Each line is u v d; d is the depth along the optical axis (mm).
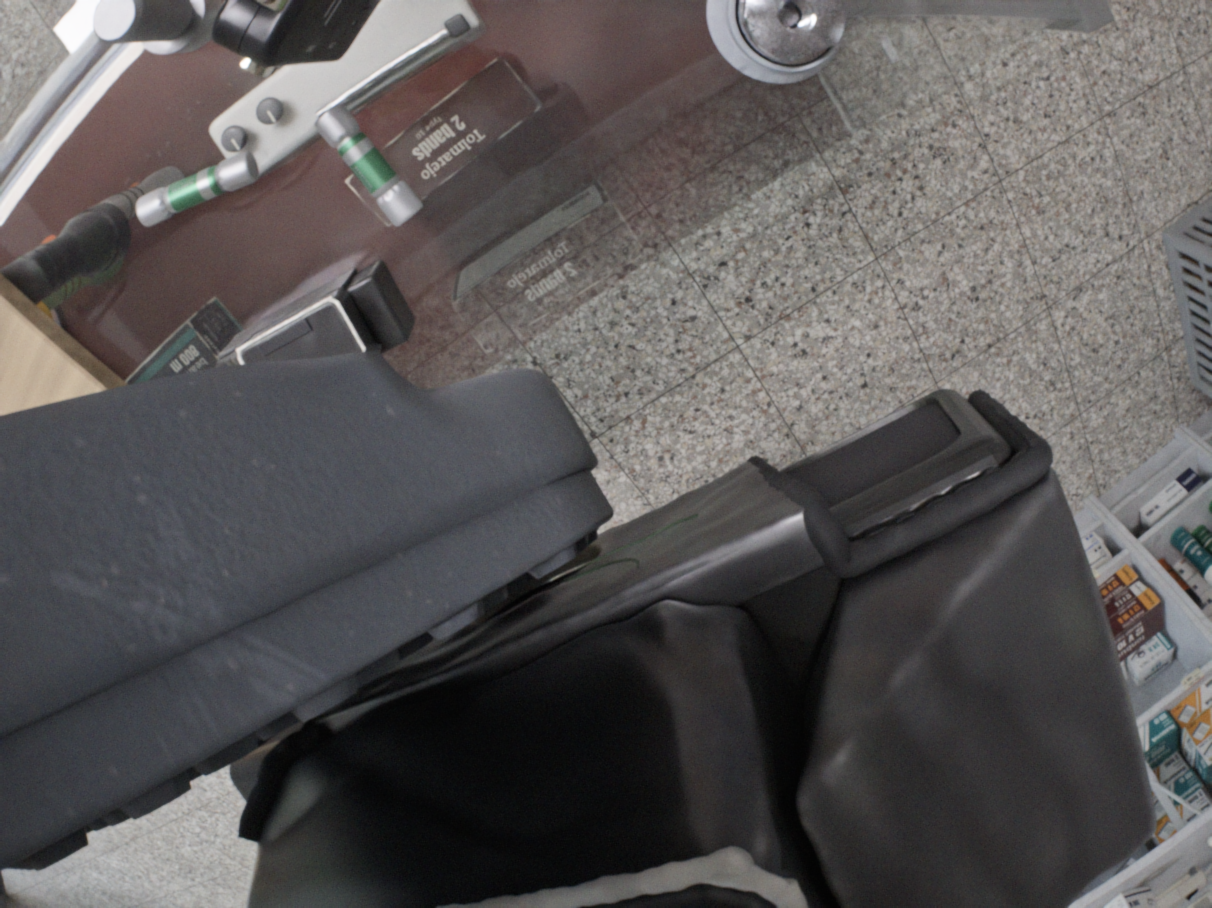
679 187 1211
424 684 52
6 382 275
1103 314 1398
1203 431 1536
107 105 634
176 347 694
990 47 1111
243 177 256
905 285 1332
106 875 2113
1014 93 1156
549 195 1197
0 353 268
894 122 1178
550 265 1256
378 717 51
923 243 1293
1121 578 1456
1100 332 1419
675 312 1319
